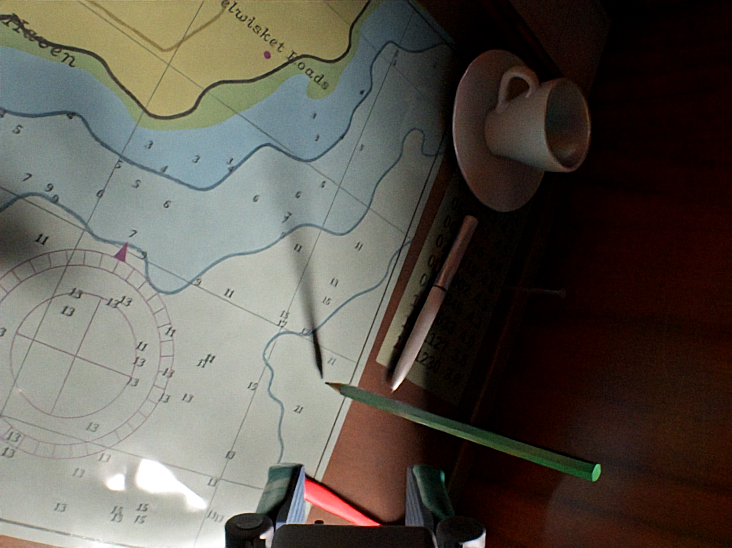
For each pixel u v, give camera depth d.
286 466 0.219
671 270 0.438
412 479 0.215
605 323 0.458
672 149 0.481
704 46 0.499
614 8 0.583
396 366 0.407
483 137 0.441
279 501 0.194
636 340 0.434
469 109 0.424
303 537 0.111
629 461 0.399
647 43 0.545
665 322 0.425
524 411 0.472
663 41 0.533
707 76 0.485
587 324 0.468
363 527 0.115
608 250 0.483
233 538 0.172
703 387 0.387
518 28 0.472
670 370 0.407
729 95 0.463
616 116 0.535
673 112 0.495
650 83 0.524
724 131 0.454
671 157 0.478
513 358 0.501
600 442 0.419
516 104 0.412
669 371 0.408
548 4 0.503
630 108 0.528
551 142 0.447
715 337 0.395
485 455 0.478
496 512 0.449
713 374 0.386
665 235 0.454
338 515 0.377
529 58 0.491
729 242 0.416
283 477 0.211
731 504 0.344
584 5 0.542
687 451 0.376
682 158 0.471
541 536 0.417
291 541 0.109
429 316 0.414
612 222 0.492
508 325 0.499
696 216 0.442
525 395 0.478
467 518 0.185
